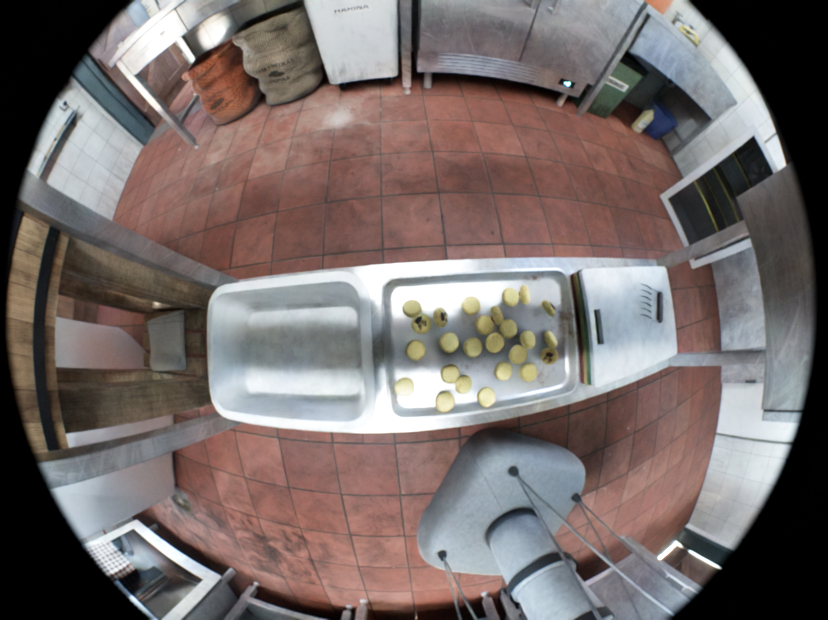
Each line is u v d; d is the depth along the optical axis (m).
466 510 0.504
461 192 0.849
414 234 0.818
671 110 0.775
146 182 0.919
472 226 0.825
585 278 0.528
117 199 0.898
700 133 0.600
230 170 0.885
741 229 0.208
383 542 0.633
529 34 0.530
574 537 0.605
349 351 0.555
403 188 0.850
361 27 0.569
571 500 0.495
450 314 0.542
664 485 0.607
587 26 0.385
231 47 0.539
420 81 0.974
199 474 0.650
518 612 0.377
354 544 0.629
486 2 0.419
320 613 0.507
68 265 0.119
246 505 0.640
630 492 0.628
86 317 0.646
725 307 0.699
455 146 0.886
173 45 0.673
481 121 0.920
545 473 0.518
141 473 0.407
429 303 0.546
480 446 0.611
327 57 0.695
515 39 0.573
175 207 0.865
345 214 0.832
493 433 0.653
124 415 0.222
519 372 0.512
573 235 0.826
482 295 0.549
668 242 0.838
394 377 0.518
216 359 0.446
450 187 0.851
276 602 0.502
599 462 0.673
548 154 0.895
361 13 0.500
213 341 0.445
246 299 0.509
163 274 0.396
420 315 0.522
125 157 0.853
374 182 0.855
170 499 0.598
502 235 0.821
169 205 0.870
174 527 0.551
